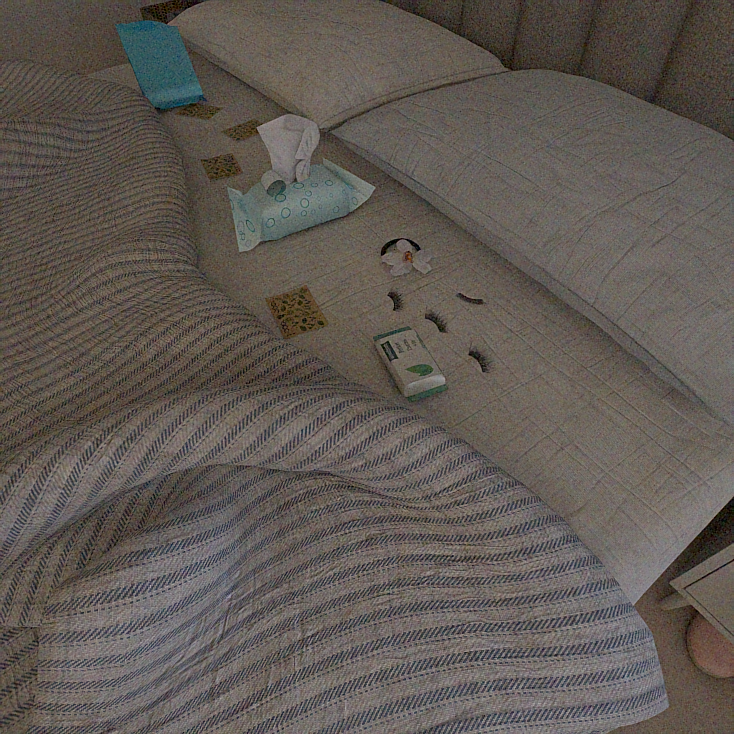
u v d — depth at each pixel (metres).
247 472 0.429
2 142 0.681
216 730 0.314
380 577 0.372
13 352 0.522
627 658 0.347
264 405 0.389
